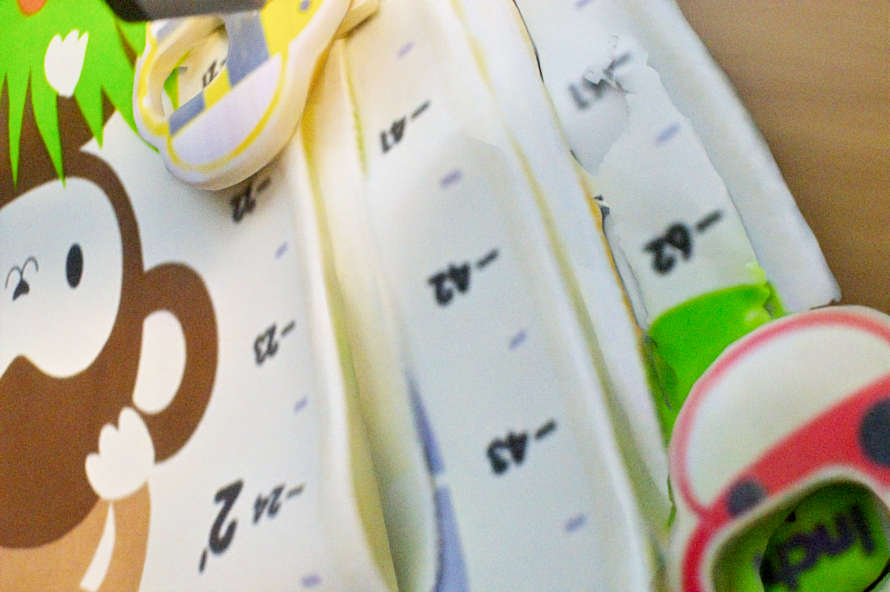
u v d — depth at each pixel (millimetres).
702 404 81
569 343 94
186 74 139
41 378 154
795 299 84
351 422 100
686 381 91
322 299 108
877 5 93
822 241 95
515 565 94
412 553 103
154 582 119
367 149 119
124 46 149
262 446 112
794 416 76
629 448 89
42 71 166
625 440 89
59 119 160
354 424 101
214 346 125
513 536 96
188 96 137
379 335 112
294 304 114
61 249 157
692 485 80
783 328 78
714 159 93
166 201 140
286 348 114
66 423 146
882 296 90
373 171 116
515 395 102
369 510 96
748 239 88
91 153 155
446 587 99
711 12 105
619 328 95
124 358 139
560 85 104
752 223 89
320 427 102
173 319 133
